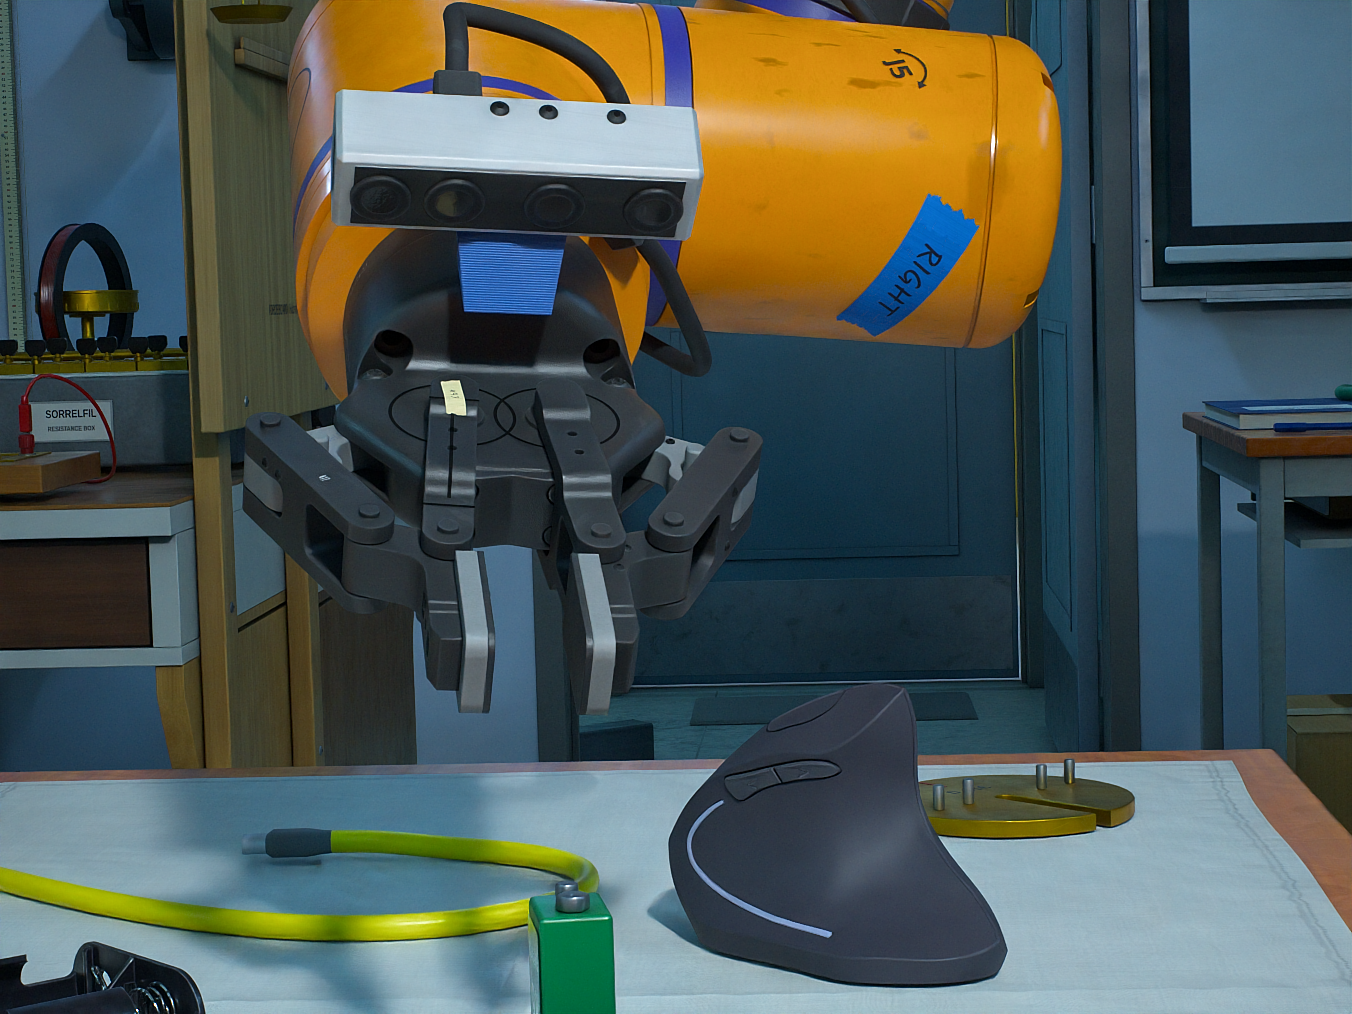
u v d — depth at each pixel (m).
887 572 6.670
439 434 0.694
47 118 4.928
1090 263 4.996
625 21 0.862
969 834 0.966
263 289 2.288
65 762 5.018
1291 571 4.860
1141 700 4.893
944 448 6.639
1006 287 0.877
